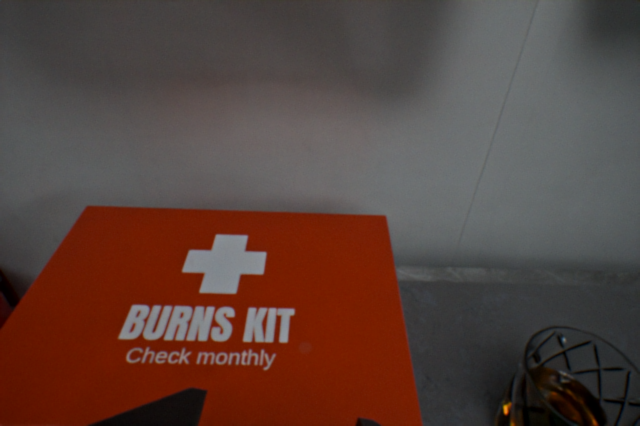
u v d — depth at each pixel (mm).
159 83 418
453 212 523
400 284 492
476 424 372
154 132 451
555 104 436
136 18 381
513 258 573
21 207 511
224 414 273
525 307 475
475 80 420
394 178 491
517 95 428
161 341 312
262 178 489
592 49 402
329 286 360
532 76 416
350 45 398
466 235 545
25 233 537
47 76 413
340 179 491
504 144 463
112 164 475
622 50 403
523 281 508
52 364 294
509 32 392
